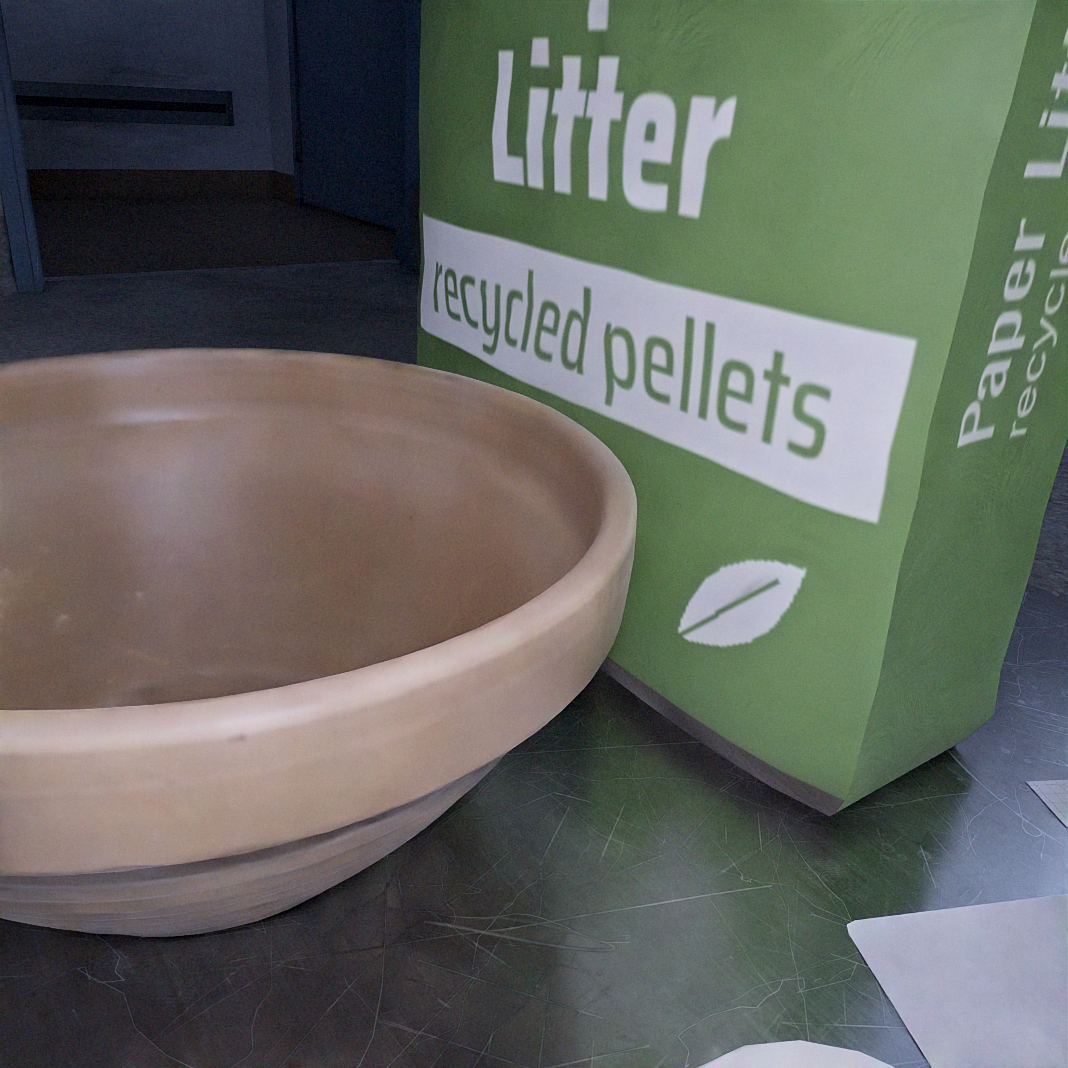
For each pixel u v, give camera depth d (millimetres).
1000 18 240
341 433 419
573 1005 272
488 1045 260
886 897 317
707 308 329
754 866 326
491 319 441
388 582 400
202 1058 252
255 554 414
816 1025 271
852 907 312
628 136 342
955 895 319
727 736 364
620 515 276
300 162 3513
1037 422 324
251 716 180
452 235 454
